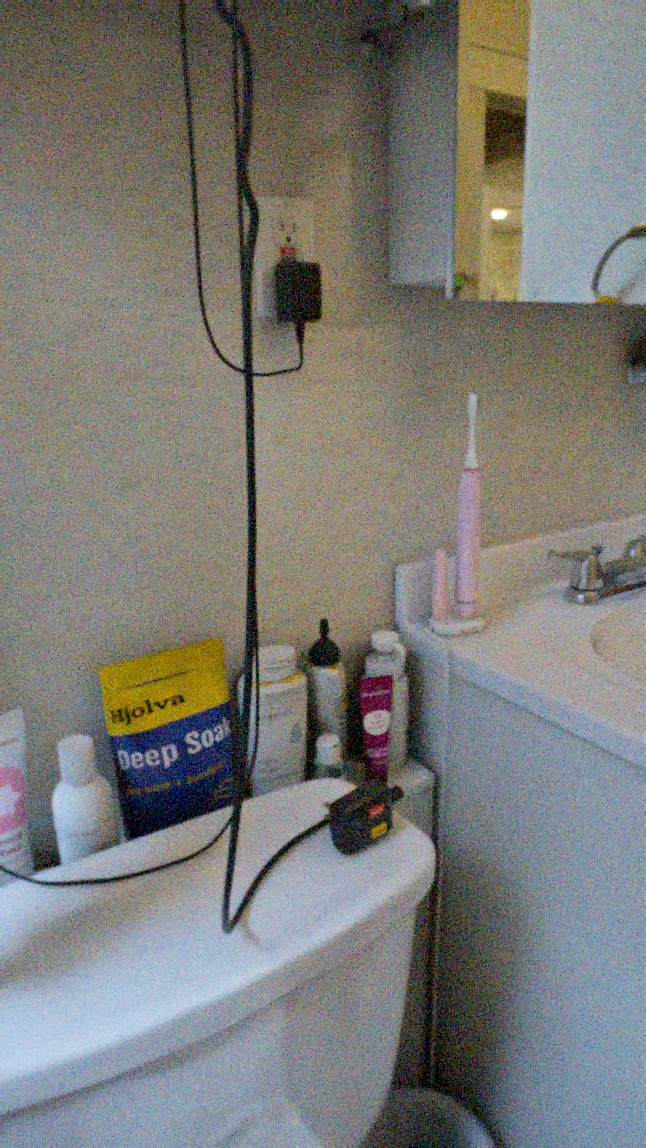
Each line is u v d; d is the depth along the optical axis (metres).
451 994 1.006
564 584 1.064
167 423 0.726
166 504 0.745
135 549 0.739
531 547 1.021
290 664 0.801
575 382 1.017
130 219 0.661
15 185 0.606
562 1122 0.852
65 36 0.598
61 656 0.725
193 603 0.788
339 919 0.596
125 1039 0.498
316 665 0.851
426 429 0.898
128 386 0.697
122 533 0.728
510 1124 0.941
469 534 0.875
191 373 0.726
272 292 0.745
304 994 0.588
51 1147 0.508
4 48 0.578
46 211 0.624
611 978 0.749
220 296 0.723
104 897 0.631
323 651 0.842
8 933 0.592
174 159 0.669
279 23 0.688
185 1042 0.522
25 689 0.713
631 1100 0.752
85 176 0.633
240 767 0.496
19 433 0.656
